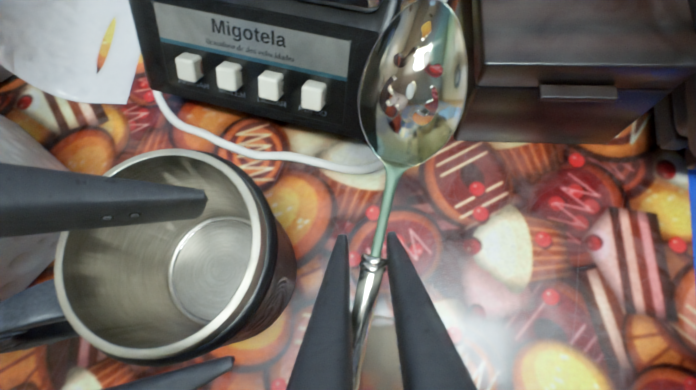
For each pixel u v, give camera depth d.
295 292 0.271
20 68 0.302
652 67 0.204
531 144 0.292
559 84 0.223
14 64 0.297
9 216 0.116
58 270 0.181
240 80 0.266
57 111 0.329
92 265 0.199
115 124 0.321
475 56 0.231
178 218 0.151
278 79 0.253
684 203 0.272
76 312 0.176
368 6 0.223
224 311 0.170
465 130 0.280
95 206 0.125
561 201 0.278
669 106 0.261
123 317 0.199
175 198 0.137
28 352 0.270
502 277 0.265
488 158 0.291
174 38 0.264
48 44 0.324
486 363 0.249
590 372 0.244
